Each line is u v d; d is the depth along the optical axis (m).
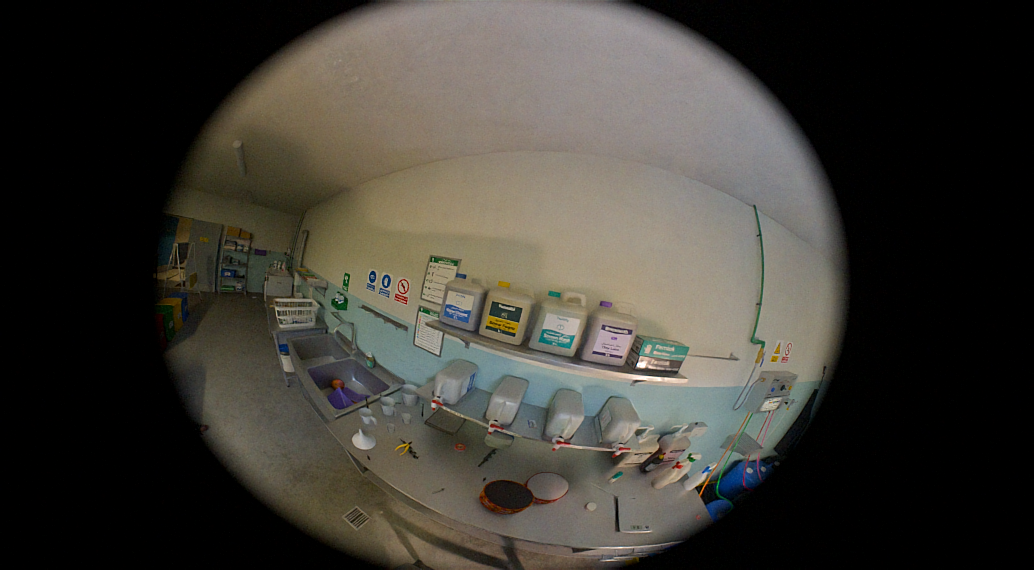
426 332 1.038
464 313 0.767
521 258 0.889
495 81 0.373
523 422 0.650
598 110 0.436
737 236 0.465
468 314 0.762
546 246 0.854
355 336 1.324
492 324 0.720
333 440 0.657
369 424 0.581
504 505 0.230
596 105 0.408
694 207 0.586
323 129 0.501
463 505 0.241
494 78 0.354
